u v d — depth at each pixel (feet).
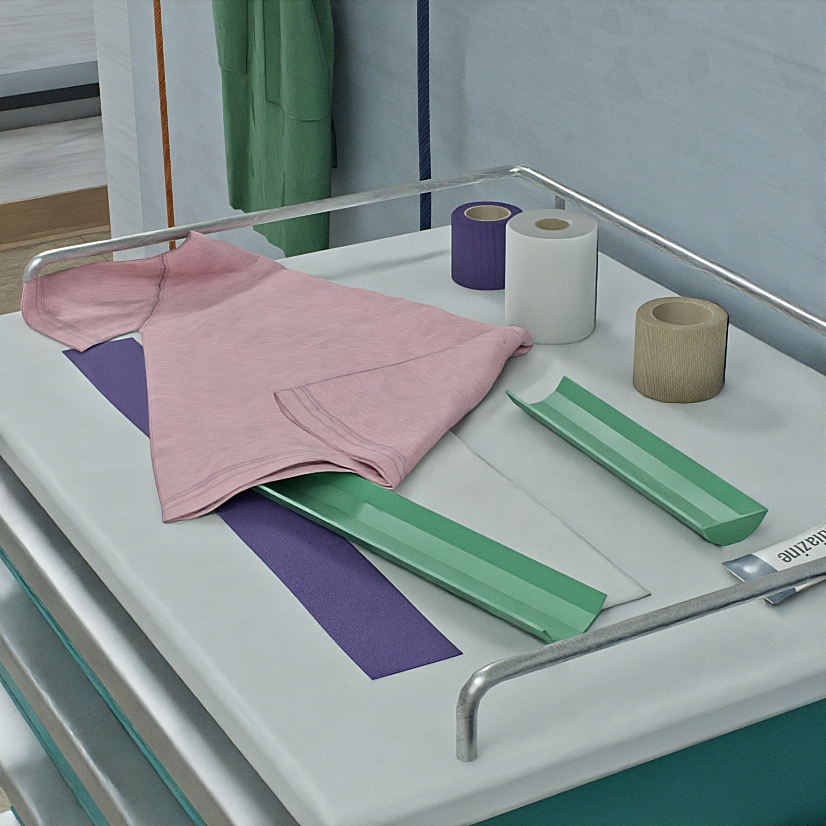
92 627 3.503
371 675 3.080
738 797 3.235
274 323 4.318
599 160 4.979
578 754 2.922
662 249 4.434
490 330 4.155
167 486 3.630
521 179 5.344
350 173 6.286
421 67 5.328
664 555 3.421
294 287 4.495
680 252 4.374
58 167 13.570
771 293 4.131
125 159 8.164
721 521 3.429
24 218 13.582
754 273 4.508
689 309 4.051
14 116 13.200
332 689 3.049
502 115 5.359
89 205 13.787
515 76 5.253
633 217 4.899
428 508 3.569
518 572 3.298
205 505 3.548
